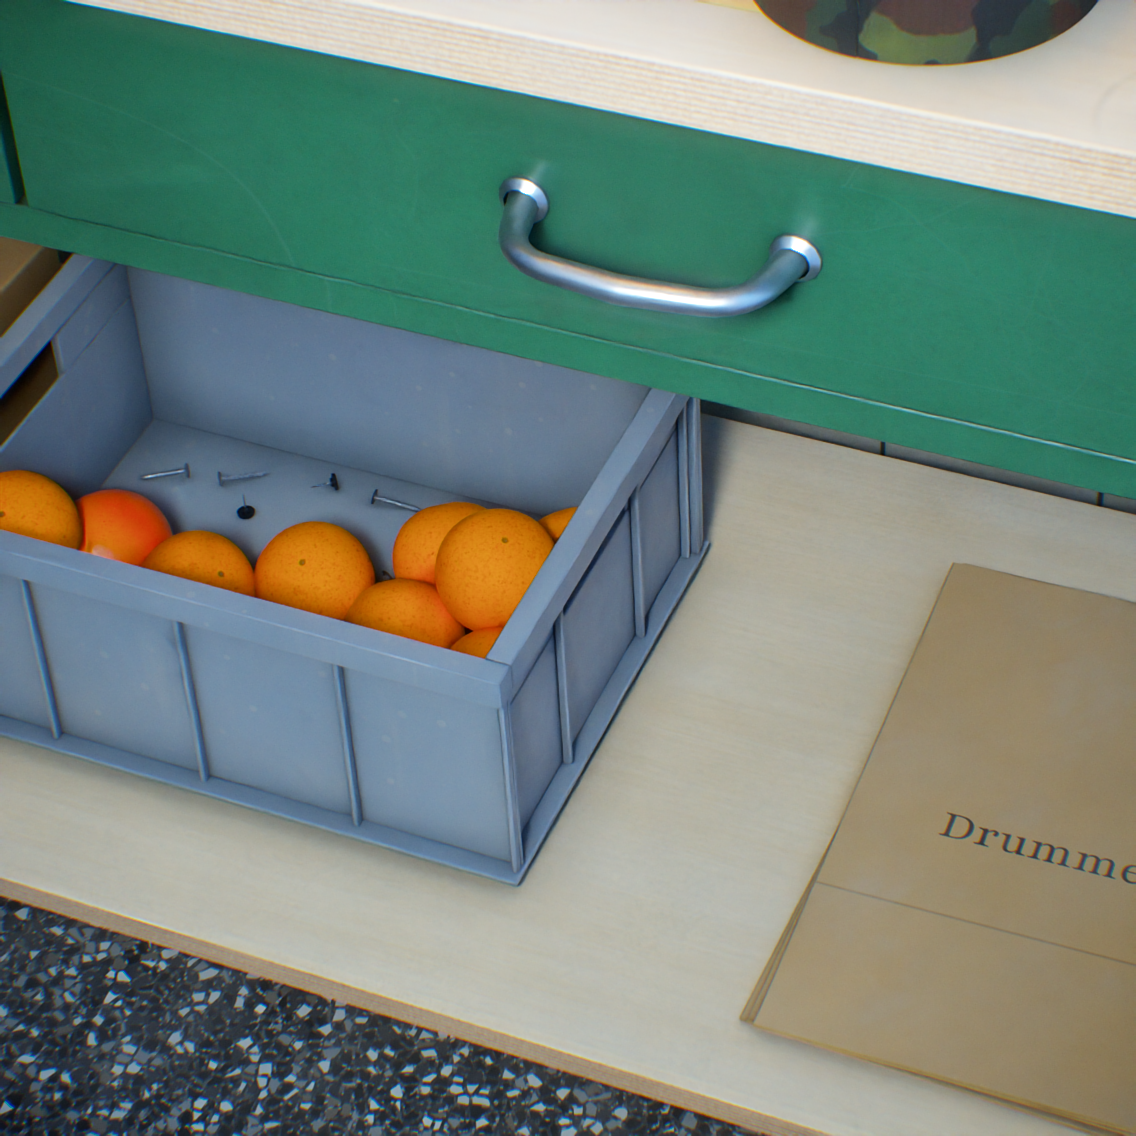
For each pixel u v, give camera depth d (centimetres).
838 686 183.0
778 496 195.7
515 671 162.2
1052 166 104.2
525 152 116.4
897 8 105.5
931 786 175.2
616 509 171.8
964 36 106.1
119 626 172.1
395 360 189.4
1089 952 165.7
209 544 182.0
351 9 112.0
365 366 190.8
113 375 195.2
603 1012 165.6
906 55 106.7
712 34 109.0
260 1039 190.6
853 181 111.1
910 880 170.1
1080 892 168.9
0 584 173.9
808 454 198.6
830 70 107.0
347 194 121.4
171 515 194.9
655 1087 162.5
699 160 113.3
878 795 174.9
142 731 177.6
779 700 182.3
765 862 173.0
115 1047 190.7
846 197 111.7
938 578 189.5
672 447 183.1
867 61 107.3
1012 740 177.6
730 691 183.1
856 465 197.6
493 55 110.8
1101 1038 161.4
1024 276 110.8
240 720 173.2
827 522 193.7
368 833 174.1
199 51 119.7
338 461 197.5
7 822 177.9
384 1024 191.0
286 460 198.4
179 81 121.1
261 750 174.3
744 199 113.6
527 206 116.6
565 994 166.6
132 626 171.6
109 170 125.9
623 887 172.1
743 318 117.4
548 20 110.2
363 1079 188.0
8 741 182.7
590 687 179.0
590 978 167.4
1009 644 183.4
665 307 112.5
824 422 119.7
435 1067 188.4
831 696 182.4
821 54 107.8
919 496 195.1
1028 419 115.0
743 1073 162.1
